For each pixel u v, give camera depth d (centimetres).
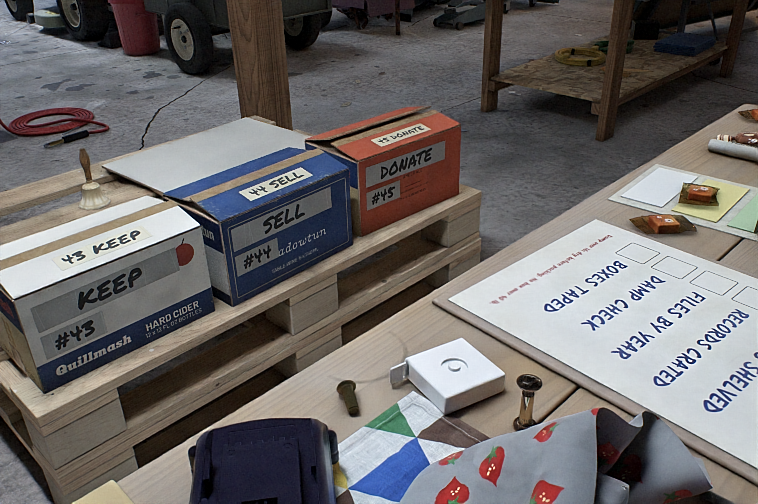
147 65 439.3
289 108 265.8
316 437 38.4
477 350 51.9
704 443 42.6
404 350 52.1
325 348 164.3
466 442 43.6
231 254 138.7
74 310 120.0
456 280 60.6
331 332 163.9
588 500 30.6
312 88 384.2
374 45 469.6
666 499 34.3
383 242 167.2
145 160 210.7
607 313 54.7
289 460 36.9
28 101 377.5
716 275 59.1
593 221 68.4
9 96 386.9
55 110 357.3
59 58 462.0
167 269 130.8
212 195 140.3
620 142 299.6
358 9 494.7
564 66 345.1
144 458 143.9
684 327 52.8
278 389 48.7
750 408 45.0
